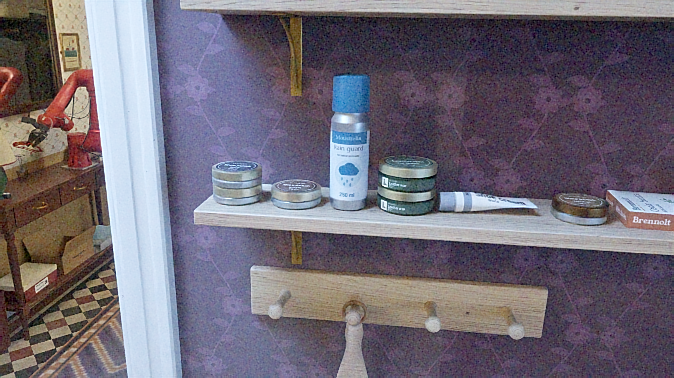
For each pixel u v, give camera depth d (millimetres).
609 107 756
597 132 768
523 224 694
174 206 888
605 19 674
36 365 2704
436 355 909
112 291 3482
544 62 749
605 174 784
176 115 841
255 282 892
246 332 943
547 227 685
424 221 698
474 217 717
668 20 664
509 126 781
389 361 924
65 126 3092
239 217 716
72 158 3382
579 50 739
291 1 625
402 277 865
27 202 2835
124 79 816
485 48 754
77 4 3678
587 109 761
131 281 917
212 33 796
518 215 729
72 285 3552
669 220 676
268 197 786
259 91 813
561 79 753
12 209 2725
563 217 706
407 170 697
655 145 763
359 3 617
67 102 3231
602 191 792
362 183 726
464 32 751
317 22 772
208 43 801
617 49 733
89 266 3840
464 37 753
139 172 860
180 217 893
